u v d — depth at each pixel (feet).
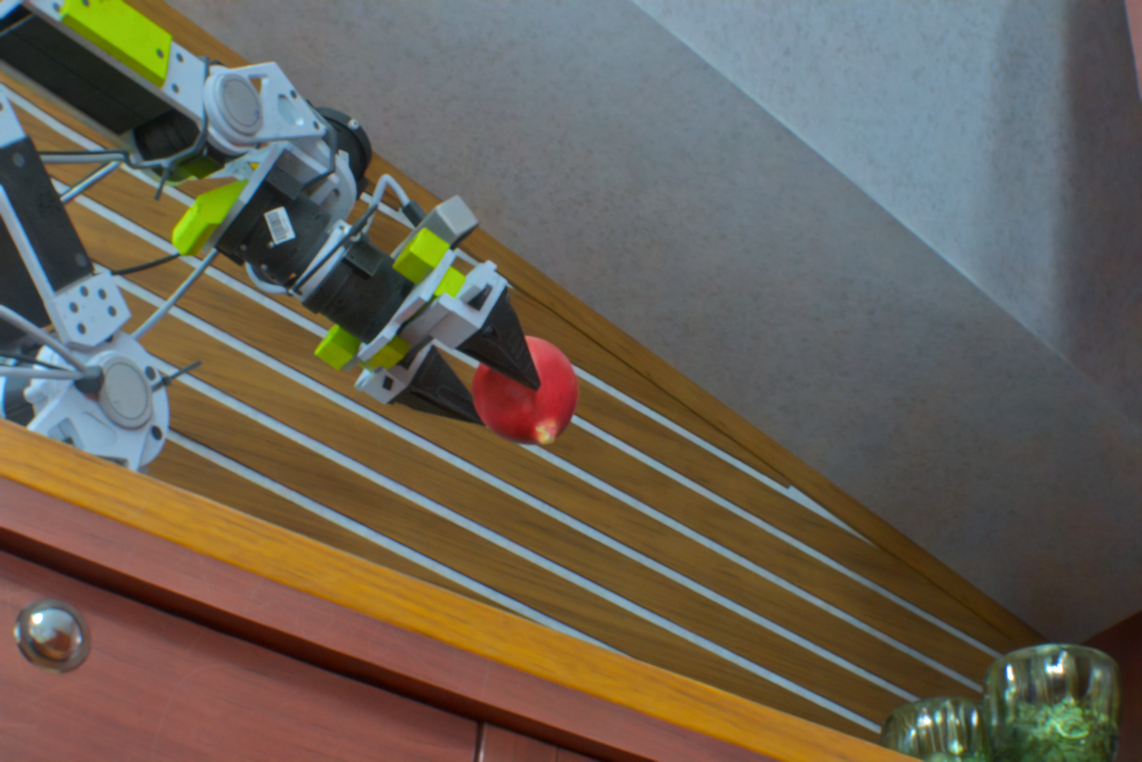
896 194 5.831
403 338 4.011
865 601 6.754
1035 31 6.105
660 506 6.230
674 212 5.975
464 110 5.797
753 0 5.566
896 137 5.828
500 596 5.602
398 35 5.607
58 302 3.231
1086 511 6.753
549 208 6.061
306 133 3.988
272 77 3.943
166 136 3.800
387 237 5.911
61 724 2.462
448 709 2.819
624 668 2.965
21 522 2.524
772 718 3.076
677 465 6.376
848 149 5.740
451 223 4.094
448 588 5.461
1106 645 7.258
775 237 5.979
